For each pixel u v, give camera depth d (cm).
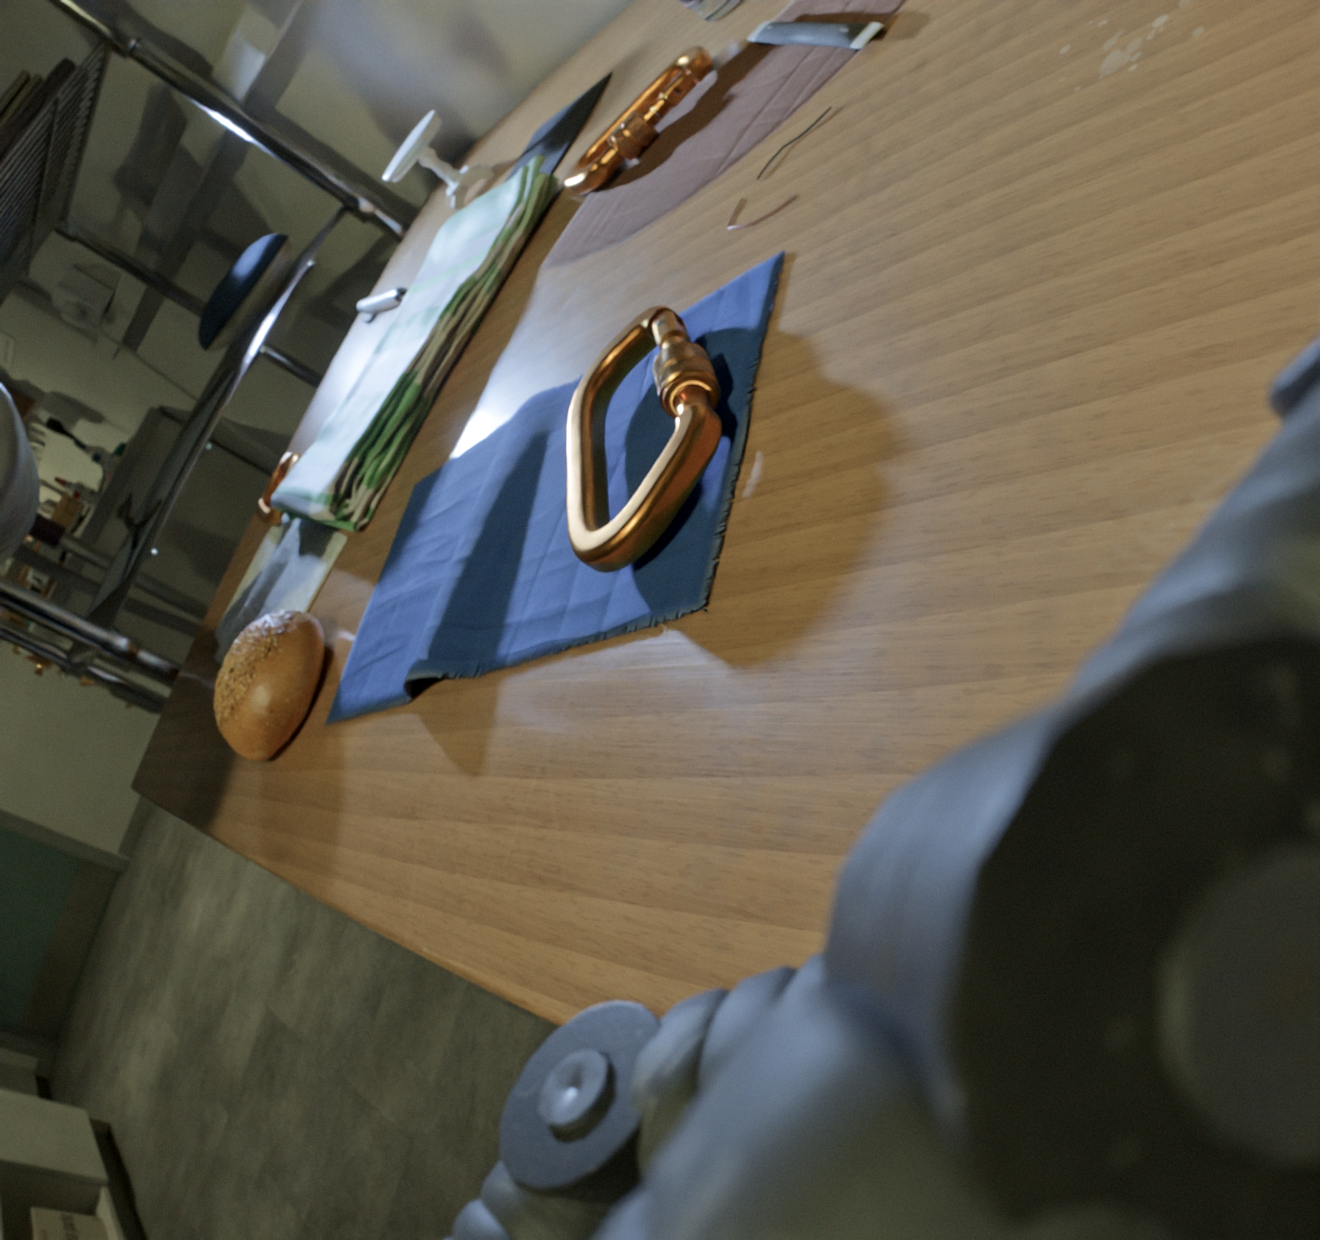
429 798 29.5
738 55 40.3
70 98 78.0
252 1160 200.0
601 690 24.9
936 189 23.8
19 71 90.3
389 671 36.4
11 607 69.1
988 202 21.9
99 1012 357.9
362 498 47.9
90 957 409.9
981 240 21.5
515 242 49.7
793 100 33.2
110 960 376.5
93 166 104.0
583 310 39.0
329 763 37.4
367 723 36.2
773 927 17.1
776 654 20.5
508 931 23.2
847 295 24.7
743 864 18.4
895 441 20.6
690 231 34.6
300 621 43.1
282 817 39.0
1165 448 15.2
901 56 28.8
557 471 32.9
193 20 77.9
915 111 26.5
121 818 422.7
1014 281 20.0
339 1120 179.4
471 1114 149.7
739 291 29.1
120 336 141.8
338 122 87.2
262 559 65.0
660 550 25.6
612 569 25.6
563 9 68.1
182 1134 237.7
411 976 183.1
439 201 81.4
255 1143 202.5
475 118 82.2
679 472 24.5
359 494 47.9
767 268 28.4
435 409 48.7
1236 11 18.1
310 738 40.5
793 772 18.5
